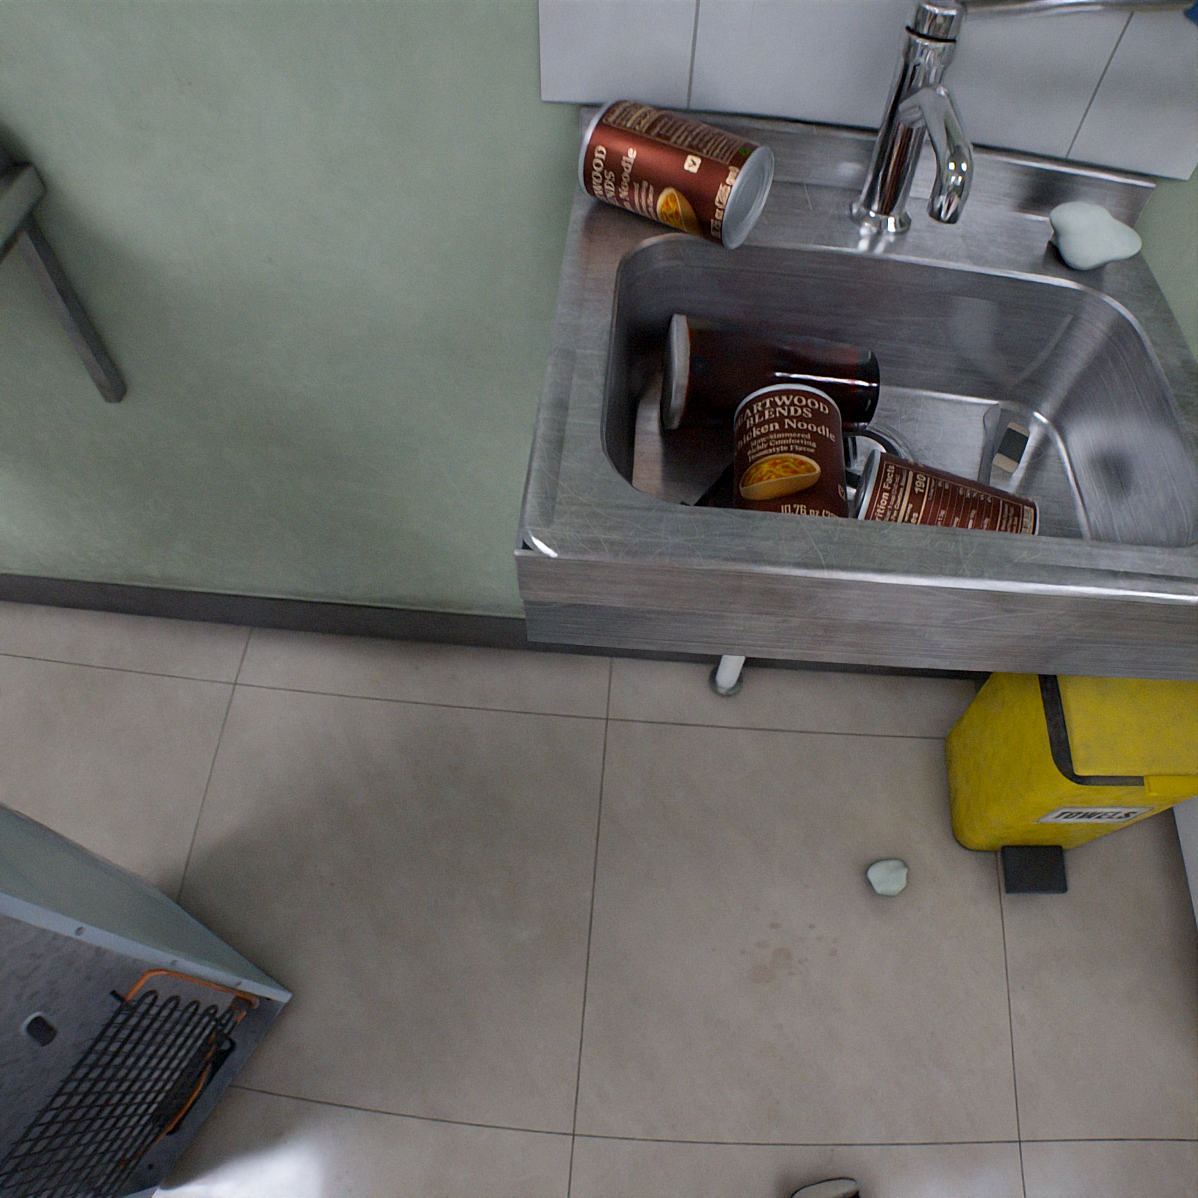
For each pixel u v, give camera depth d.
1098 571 0.430
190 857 1.155
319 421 0.928
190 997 0.787
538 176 0.653
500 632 1.309
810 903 1.144
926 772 1.251
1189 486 0.486
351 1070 1.008
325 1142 0.955
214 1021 0.826
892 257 0.576
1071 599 0.427
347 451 0.970
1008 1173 0.938
